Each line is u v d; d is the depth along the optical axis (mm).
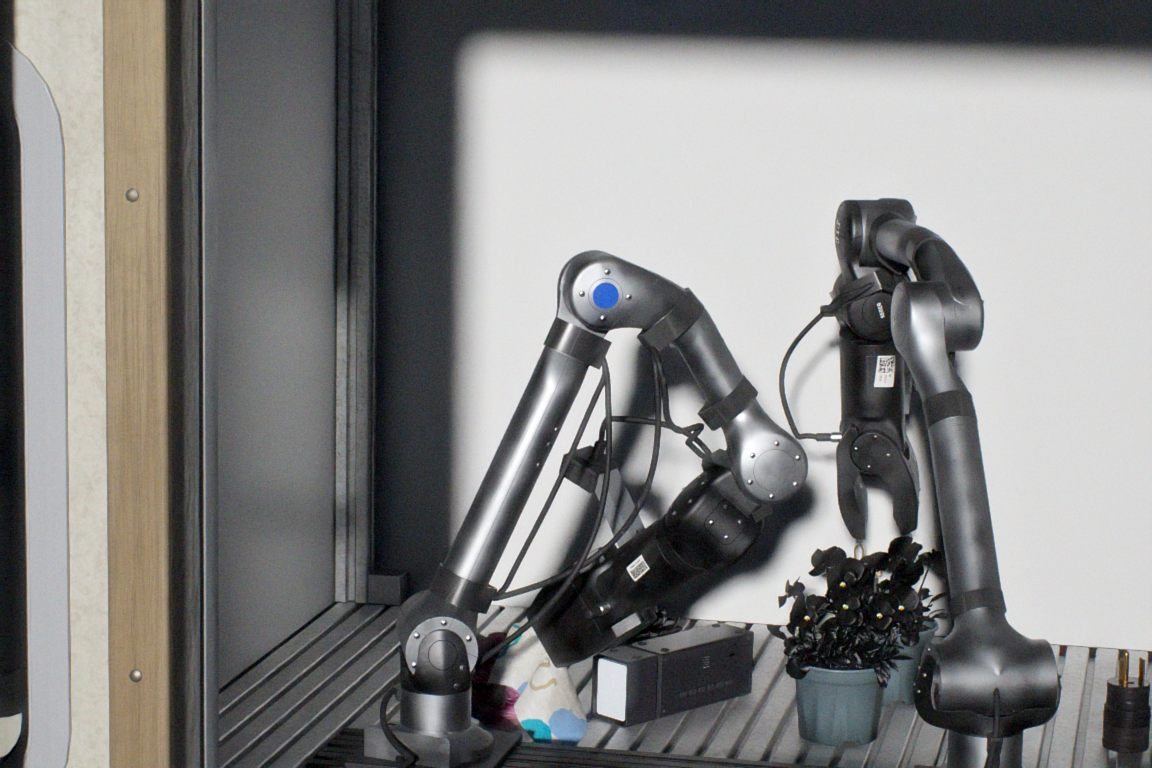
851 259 2735
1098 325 3071
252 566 2969
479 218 3204
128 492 1931
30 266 1932
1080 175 3050
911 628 2880
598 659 2793
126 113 1889
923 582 2910
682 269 3162
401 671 2511
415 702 2499
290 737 2718
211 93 1980
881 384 2777
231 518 2894
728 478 2511
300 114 3051
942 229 3092
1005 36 3045
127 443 1926
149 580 1938
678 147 3142
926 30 3062
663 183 3152
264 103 2929
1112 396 3079
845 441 2792
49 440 1949
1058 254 3068
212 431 2019
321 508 3203
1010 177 3067
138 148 1891
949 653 2386
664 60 3130
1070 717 2840
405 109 3204
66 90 1912
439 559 3278
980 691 2380
